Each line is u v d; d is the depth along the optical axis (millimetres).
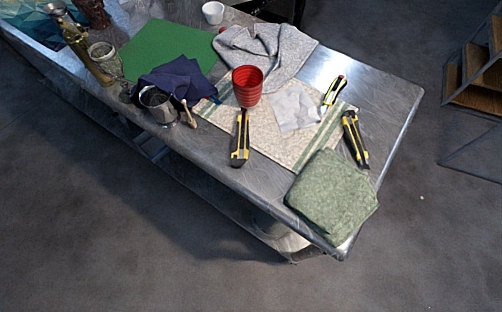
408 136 1689
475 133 1697
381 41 2152
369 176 584
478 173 1527
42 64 2050
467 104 1734
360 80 729
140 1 927
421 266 1307
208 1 924
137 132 1400
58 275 1303
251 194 567
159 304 1237
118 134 1395
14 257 1347
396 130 645
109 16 883
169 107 599
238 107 678
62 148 1668
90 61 639
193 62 762
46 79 1601
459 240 1368
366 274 1291
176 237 1388
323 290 1259
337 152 615
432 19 2291
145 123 663
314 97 693
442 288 1259
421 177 1546
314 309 1221
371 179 580
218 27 850
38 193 1518
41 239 1390
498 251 1339
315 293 1253
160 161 1312
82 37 594
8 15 894
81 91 1550
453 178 1541
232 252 1349
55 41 821
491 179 1509
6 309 1232
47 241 1385
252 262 1324
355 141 611
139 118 671
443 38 2164
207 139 636
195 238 1385
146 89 593
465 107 1803
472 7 2378
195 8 903
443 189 1508
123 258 1339
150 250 1357
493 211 1442
